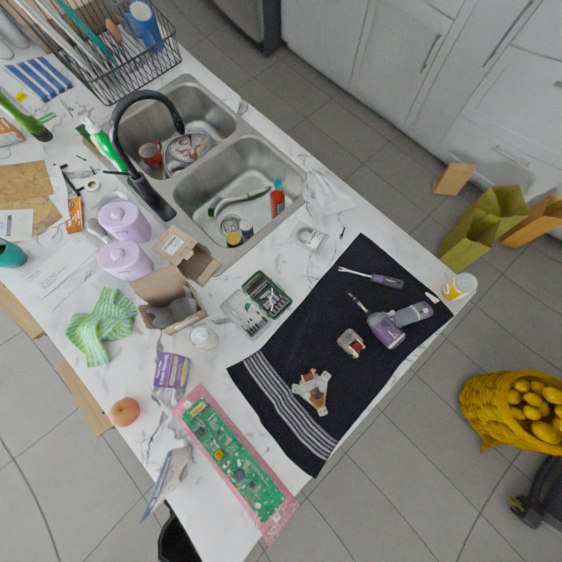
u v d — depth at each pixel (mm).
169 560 1410
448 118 2032
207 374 985
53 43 1387
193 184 1277
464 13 1713
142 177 1074
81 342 1011
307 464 901
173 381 854
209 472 898
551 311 1998
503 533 1651
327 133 2450
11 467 1738
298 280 1085
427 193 2276
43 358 1901
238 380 974
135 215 1013
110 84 1368
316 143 2419
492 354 1910
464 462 1727
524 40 1638
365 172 2334
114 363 995
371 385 971
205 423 919
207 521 862
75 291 1071
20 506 1690
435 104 2043
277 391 964
